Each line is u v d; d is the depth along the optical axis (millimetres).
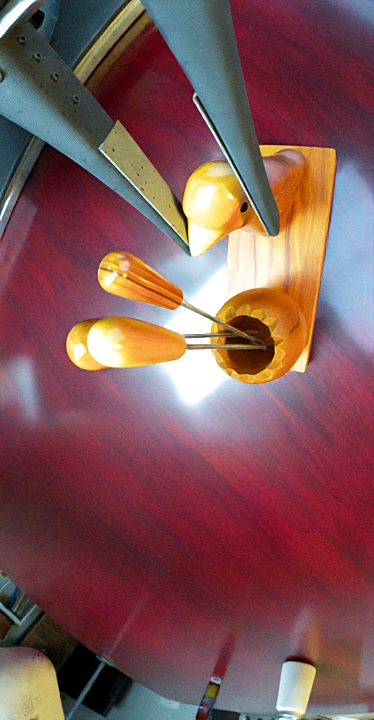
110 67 162
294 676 360
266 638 378
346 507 250
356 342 200
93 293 239
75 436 313
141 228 208
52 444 334
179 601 394
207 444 263
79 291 243
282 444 243
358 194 166
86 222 217
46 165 206
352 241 177
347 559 273
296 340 142
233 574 327
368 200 165
